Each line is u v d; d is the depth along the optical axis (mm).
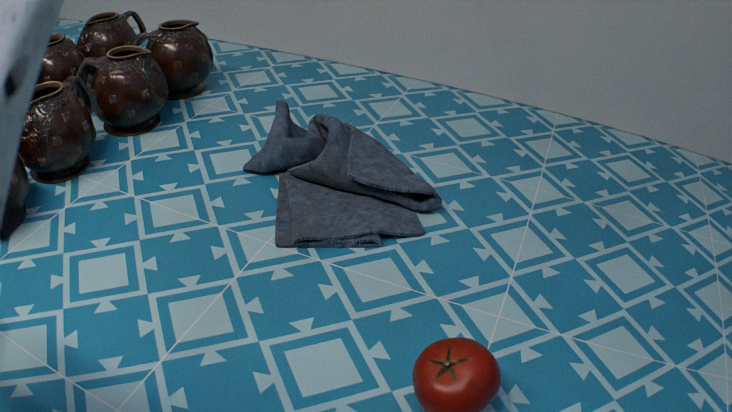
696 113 787
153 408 403
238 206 628
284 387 433
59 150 612
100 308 484
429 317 506
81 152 637
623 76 813
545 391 439
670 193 707
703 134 797
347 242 578
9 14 121
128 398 408
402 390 438
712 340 483
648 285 552
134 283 516
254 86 897
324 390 433
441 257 577
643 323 505
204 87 880
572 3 792
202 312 493
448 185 689
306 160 671
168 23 832
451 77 931
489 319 507
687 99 784
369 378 446
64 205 608
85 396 402
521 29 844
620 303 528
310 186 645
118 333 462
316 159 627
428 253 581
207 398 417
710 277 564
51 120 599
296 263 557
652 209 672
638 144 820
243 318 491
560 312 517
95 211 603
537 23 829
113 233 574
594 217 650
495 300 528
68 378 414
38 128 595
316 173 632
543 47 844
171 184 656
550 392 438
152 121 771
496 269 565
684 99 786
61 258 534
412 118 832
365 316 503
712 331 493
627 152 795
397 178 633
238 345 465
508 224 630
